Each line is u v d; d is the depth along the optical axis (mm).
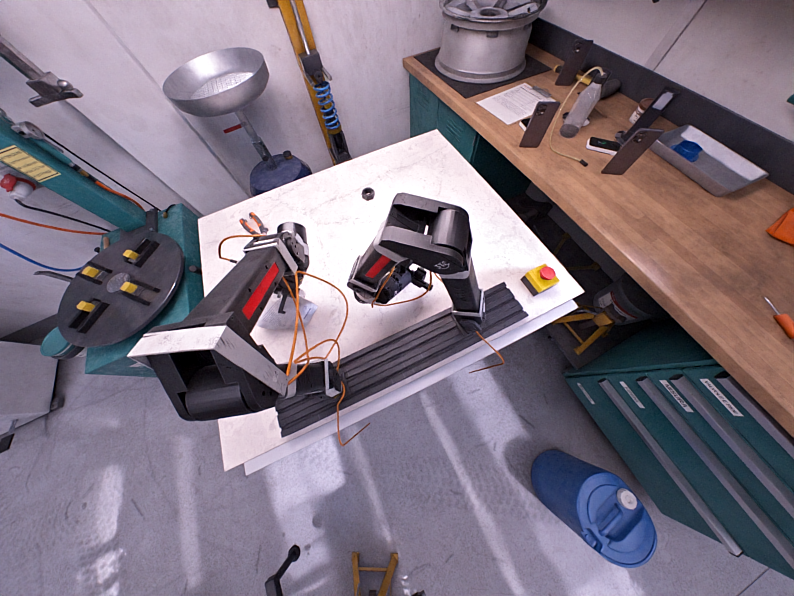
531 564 1024
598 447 1187
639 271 644
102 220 1275
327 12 1003
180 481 1256
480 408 1307
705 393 647
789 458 533
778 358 520
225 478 1249
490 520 1101
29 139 815
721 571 961
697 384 658
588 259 1449
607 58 972
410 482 1189
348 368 611
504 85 1064
